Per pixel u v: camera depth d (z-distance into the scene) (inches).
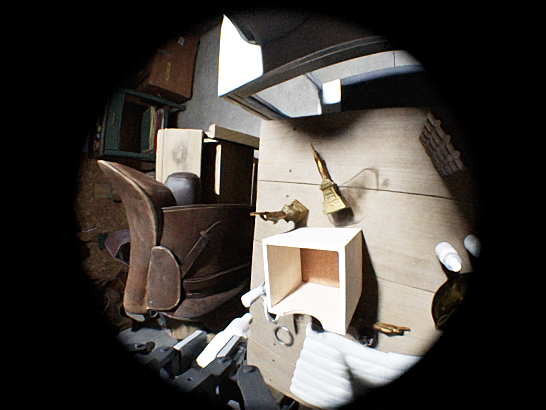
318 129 13.52
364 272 12.47
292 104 48.58
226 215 20.76
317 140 13.64
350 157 12.41
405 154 10.50
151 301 18.67
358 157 12.12
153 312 96.45
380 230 11.71
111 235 69.93
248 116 57.72
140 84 64.51
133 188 14.96
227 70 16.48
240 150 23.99
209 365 3.55
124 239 66.35
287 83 48.80
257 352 19.43
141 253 18.39
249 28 12.40
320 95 38.21
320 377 14.49
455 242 9.25
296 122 14.48
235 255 22.74
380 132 11.17
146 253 18.22
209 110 68.78
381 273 11.83
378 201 11.65
